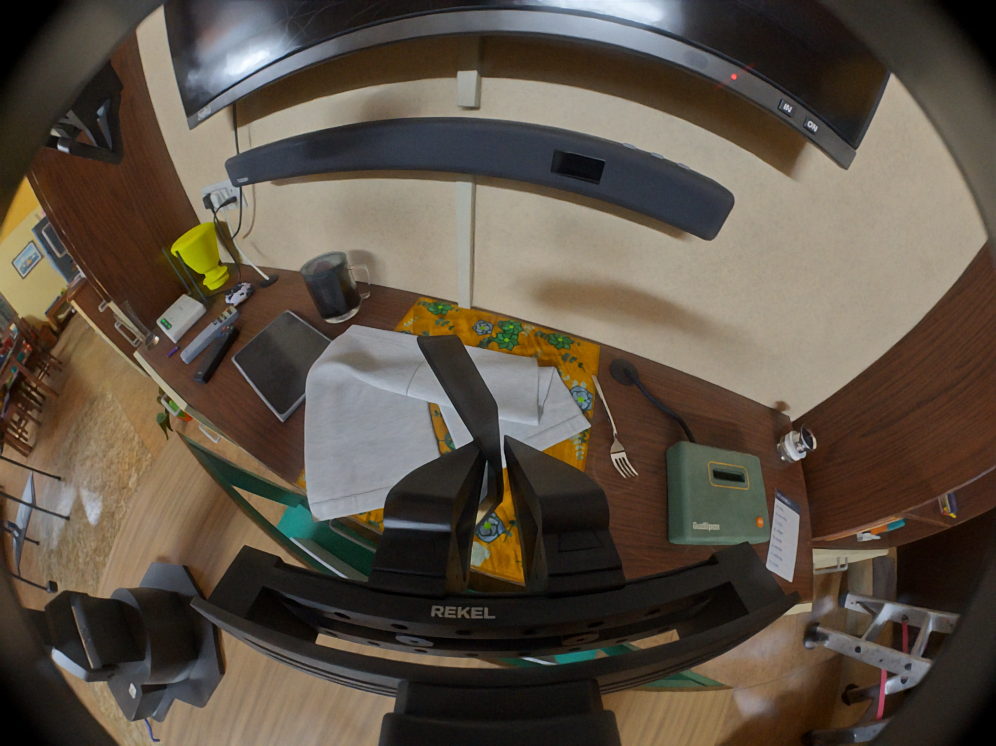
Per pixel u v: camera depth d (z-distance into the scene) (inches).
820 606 20.91
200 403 13.46
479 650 2.11
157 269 15.64
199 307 17.63
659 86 6.36
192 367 15.01
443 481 3.10
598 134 9.15
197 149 10.92
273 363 15.70
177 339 16.07
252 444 12.70
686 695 6.30
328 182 14.20
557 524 2.56
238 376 15.16
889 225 4.21
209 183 14.35
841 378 12.41
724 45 2.71
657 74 5.95
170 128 8.11
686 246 11.98
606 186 8.37
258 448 12.64
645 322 17.04
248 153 9.17
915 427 5.44
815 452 14.45
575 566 2.20
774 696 13.55
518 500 4.26
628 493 13.50
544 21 3.98
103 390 29.79
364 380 15.20
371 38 4.73
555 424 15.35
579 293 17.08
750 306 12.79
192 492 9.29
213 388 14.30
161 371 14.27
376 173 13.33
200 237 15.79
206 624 5.63
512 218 14.21
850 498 9.65
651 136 8.36
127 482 22.21
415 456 13.57
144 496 7.99
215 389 14.28
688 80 5.62
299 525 23.37
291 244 19.87
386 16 3.99
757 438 16.08
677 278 13.69
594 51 5.99
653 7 2.62
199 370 14.13
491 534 11.91
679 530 11.19
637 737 5.29
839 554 12.74
